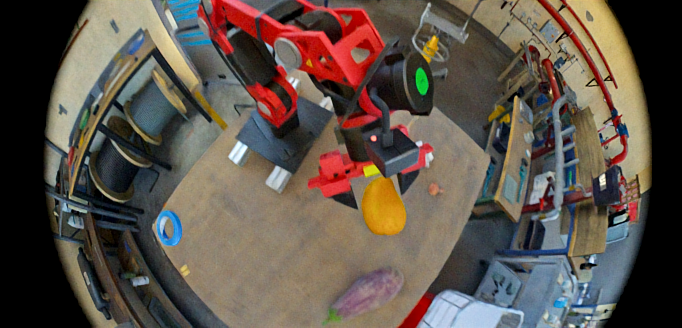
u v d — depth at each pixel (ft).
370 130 0.770
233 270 1.396
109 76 1.320
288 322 1.299
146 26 1.837
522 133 3.443
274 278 1.439
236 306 1.268
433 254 1.670
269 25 0.528
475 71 6.678
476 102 5.961
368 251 1.627
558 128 2.694
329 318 1.277
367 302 1.239
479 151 2.143
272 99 1.170
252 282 1.390
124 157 2.279
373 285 1.273
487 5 7.803
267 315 1.293
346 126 0.782
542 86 3.728
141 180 3.555
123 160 2.259
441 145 2.082
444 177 1.955
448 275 3.915
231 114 4.636
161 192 3.621
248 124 1.723
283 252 1.533
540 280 1.826
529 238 3.563
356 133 0.772
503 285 3.303
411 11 7.745
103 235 1.832
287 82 1.202
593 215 1.319
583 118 2.410
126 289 1.599
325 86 0.700
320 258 1.559
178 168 3.934
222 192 1.622
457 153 2.080
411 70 0.490
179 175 3.883
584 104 5.745
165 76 3.483
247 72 0.980
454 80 6.150
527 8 5.492
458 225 1.795
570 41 4.127
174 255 1.297
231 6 0.482
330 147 1.908
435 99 5.635
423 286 1.550
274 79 1.200
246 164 1.746
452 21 8.250
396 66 0.490
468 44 7.500
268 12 0.524
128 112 2.182
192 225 1.457
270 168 1.766
